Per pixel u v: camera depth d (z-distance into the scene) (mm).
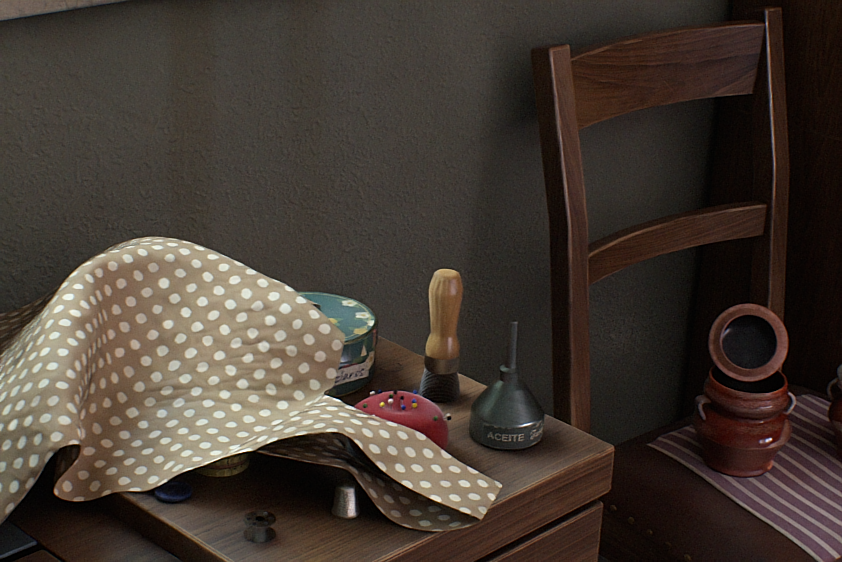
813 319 2061
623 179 2003
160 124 1476
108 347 1183
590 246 1838
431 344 1242
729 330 1819
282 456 1089
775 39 1956
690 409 2232
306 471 1148
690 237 1953
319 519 1091
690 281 2180
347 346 1236
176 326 1212
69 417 1062
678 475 1796
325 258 1677
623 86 1856
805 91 1991
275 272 1633
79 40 1388
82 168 1430
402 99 1687
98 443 1152
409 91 1691
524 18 1783
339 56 1606
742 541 1688
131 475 1121
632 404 2170
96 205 1452
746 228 1993
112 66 1420
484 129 1792
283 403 1189
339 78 1615
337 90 1618
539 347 1985
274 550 1054
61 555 1074
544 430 1220
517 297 1924
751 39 1945
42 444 1050
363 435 1093
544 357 1999
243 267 1241
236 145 1547
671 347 2196
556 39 1832
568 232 1773
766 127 1971
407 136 1709
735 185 2094
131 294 1213
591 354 2068
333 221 1669
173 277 1228
